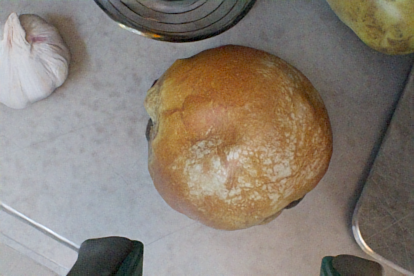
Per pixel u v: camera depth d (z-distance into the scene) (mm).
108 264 120
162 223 344
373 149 383
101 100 354
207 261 345
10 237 704
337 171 374
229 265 347
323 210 366
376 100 391
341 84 389
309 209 364
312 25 394
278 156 305
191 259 343
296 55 387
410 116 373
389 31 364
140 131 354
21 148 338
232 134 304
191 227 347
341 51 394
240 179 302
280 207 324
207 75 314
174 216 347
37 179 335
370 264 130
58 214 333
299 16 394
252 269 349
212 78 312
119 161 348
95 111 351
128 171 347
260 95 307
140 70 363
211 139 308
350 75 392
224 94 307
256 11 388
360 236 348
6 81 309
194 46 374
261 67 319
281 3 393
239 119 303
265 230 356
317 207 366
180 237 345
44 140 341
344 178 374
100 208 339
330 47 393
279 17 391
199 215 318
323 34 394
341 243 364
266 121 303
